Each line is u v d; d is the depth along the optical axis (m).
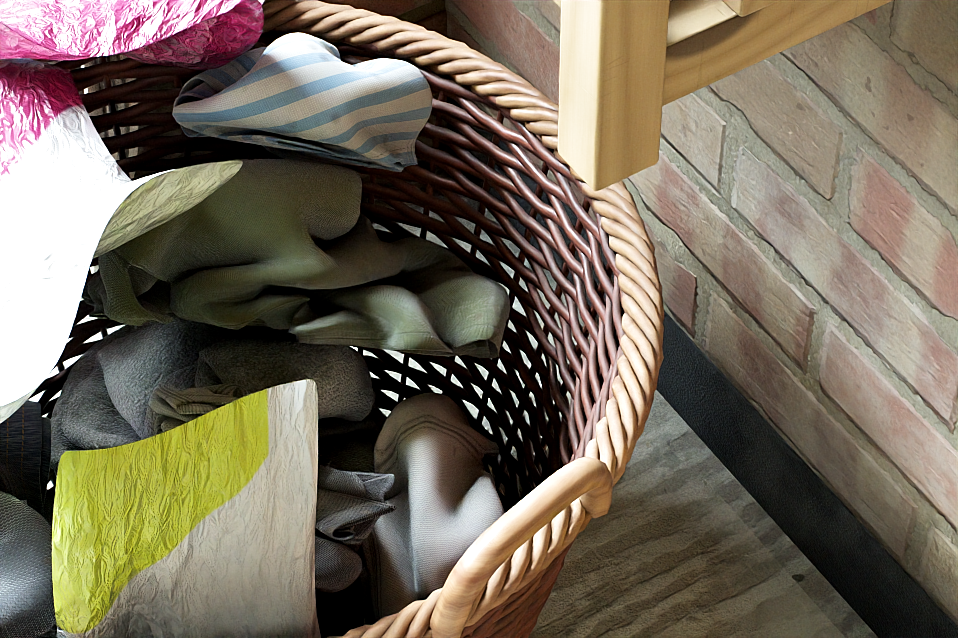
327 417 1.431
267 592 1.158
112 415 1.473
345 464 1.438
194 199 1.219
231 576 1.148
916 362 1.342
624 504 1.601
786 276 1.434
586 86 0.890
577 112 0.906
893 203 1.292
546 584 1.305
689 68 0.910
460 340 1.372
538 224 1.421
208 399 1.307
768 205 1.416
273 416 1.112
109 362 1.486
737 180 1.437
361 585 1.491
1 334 1.134
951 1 1.165
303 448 1.122
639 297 1.287
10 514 1.201
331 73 1.354
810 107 1.326
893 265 1.319
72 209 1.166
